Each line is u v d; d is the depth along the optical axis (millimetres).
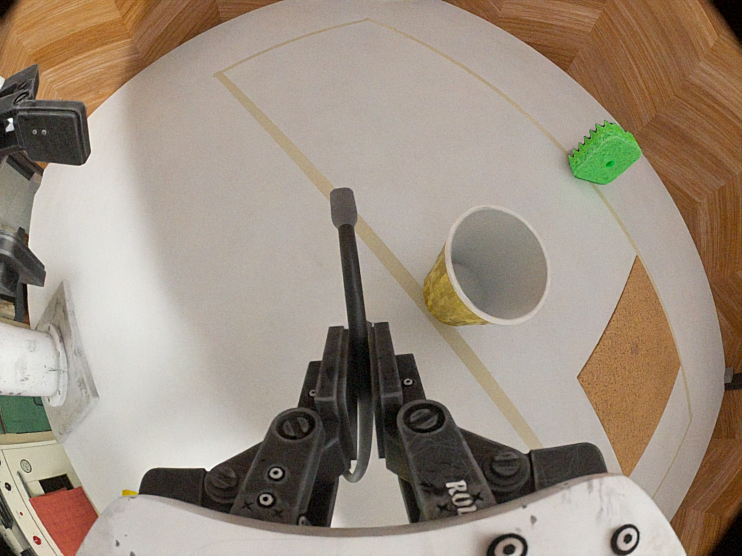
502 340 230
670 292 250
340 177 271
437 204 266
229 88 320
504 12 388
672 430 179
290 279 241
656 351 219
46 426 446
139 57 340
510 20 398
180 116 306
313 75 325
